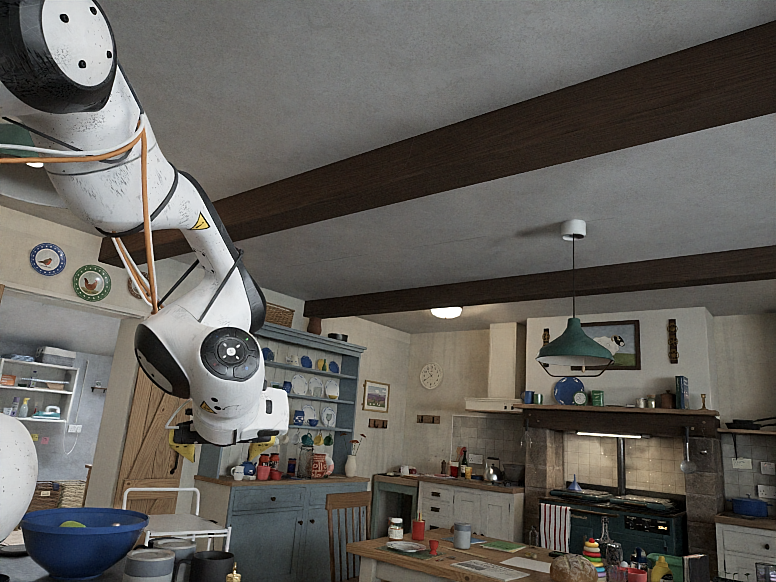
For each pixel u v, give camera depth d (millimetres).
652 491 4538
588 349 2557
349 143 2256
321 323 5355
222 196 2896
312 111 2047
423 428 6097
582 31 1545
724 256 3110
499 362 5411
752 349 4384
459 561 2544
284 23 1603
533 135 1826
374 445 5819
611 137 1752
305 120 2112
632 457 4725
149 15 1610
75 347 6595
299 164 2471
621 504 4159
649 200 2559
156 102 2064
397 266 3887
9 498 341
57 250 3495
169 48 1751
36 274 3409
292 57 1750
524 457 5307
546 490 4725
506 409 5077
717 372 4495
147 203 533
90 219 559
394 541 2778
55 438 6412
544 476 4756
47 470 6315
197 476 4101
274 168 2528
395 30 1597
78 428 6567
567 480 5010
